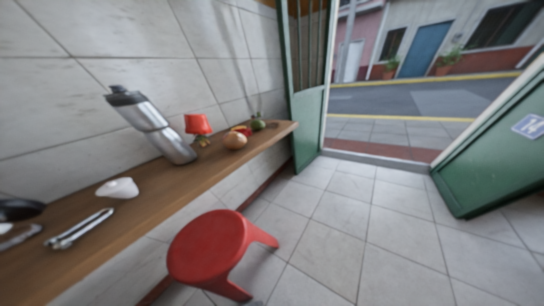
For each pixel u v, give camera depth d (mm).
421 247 725
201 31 482
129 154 428
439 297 570
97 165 381
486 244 705
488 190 694
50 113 302
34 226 256
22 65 264
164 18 399
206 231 540
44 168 317
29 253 223
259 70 754
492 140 738
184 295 665
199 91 538
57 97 303
